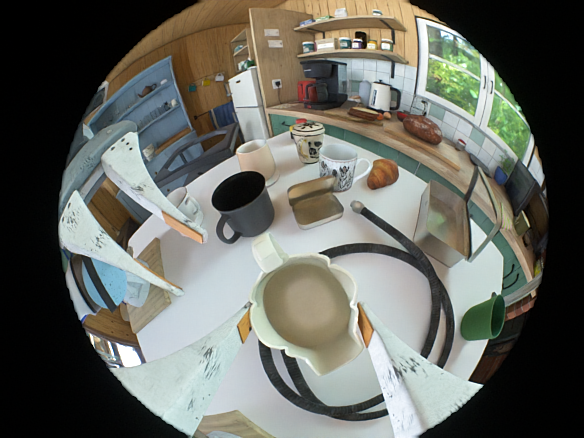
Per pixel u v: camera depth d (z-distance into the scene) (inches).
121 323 14.68
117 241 33.25
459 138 19.31
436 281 6.52
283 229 11.31
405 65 16.58
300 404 3.34
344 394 4.19
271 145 20.30
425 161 15.94
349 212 11.80
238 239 11.05
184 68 25.68
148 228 12.84
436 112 20.43
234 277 9.23
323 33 20.09
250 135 52.18
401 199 12.27
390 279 8.32
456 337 4.35
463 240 7.44
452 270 7.60
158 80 20.08
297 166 16.15
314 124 13.44
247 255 10.20
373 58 20.72
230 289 8.72
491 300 2.88
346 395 4.11
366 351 5.86
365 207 11.01
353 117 22.53
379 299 7.68
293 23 15.53
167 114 36.25
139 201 2.34
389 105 25.32
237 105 43.53
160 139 41.11
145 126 28.18
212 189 15.32
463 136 17.92
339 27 14.93
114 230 33.20
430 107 20.85
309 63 19.19
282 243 10.61
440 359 3.70
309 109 29.63
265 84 30.41
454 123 18.06
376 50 14.32
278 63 26.88
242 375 5.15
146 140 35.21
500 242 8.84
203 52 24.80
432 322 5.55
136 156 2.10
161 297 7.31
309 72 21.24
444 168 13.89
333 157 13.39
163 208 2.44
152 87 20.31
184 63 23.38
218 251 10.50
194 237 3.03
